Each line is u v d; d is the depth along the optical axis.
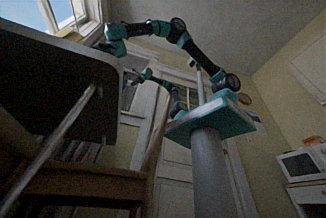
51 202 0.649
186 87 2.103
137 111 1.490
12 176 0.343
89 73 0.484
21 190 0.262
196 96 2.384
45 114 0.708
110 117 0.690
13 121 0.287
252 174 1.467
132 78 3.124
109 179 0.439
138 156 1.203
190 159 1.365
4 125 0.273
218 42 2.406
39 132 0.864
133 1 2.077
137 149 1.237
